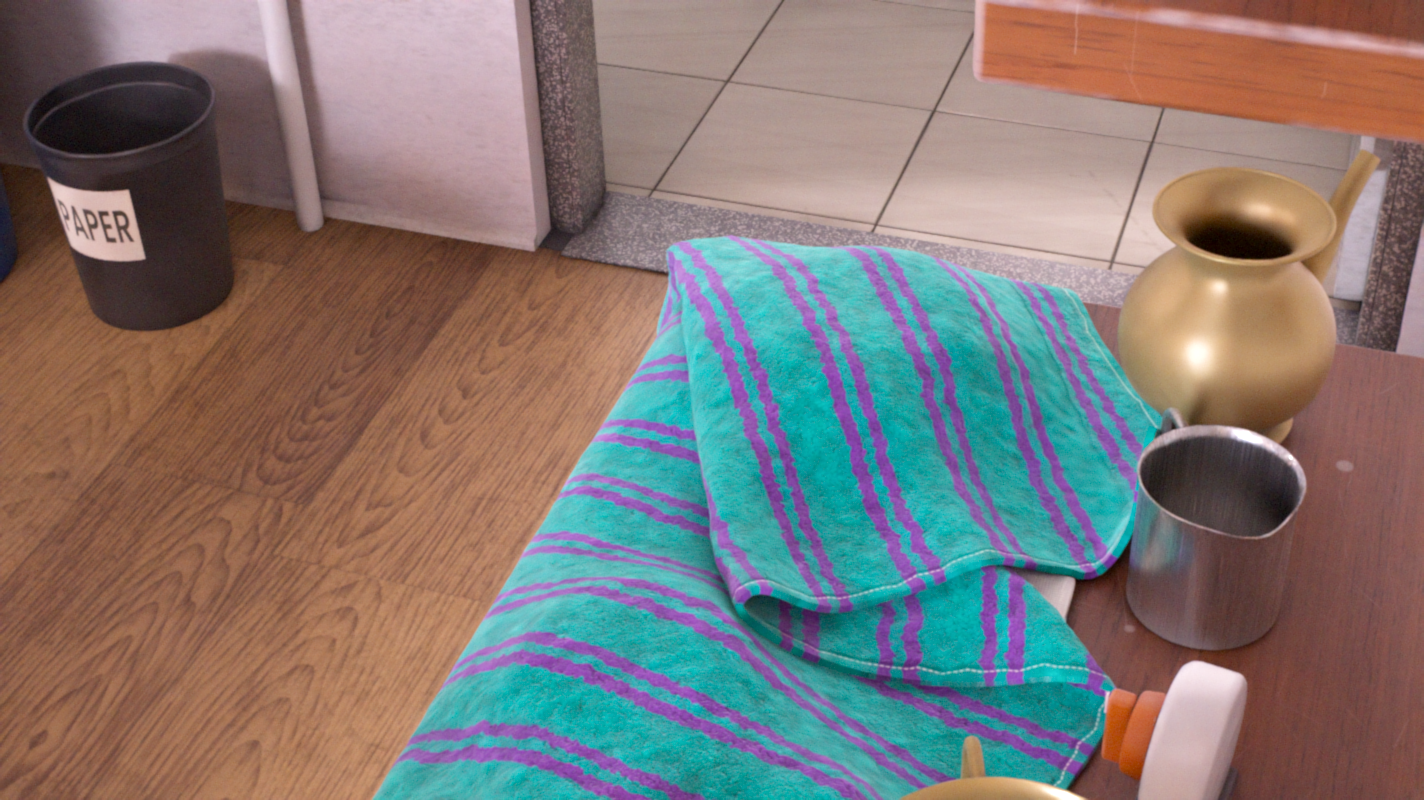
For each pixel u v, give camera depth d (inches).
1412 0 15.63
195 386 94.64
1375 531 39.57
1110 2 15.77
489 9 95.32
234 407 93.28
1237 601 36.39
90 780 75.55
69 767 76.09
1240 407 39.82
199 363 96.05
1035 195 105.28
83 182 92.48
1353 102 15.50
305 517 87.03
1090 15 15.81
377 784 75.00
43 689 79.37
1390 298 90.45
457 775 34.33
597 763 33.33
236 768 75.83
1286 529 35.88
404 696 78.51
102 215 93.58
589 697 34.39
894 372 41.15
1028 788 28.74
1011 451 41.00
